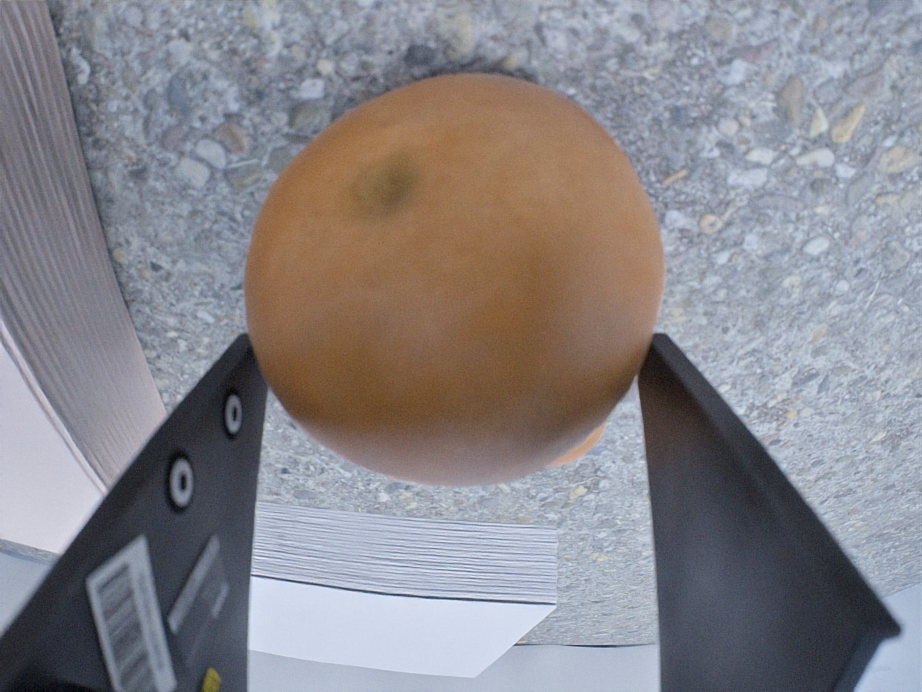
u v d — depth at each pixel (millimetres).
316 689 422
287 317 78
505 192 71
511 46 101
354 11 95
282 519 253
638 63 102
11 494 157
